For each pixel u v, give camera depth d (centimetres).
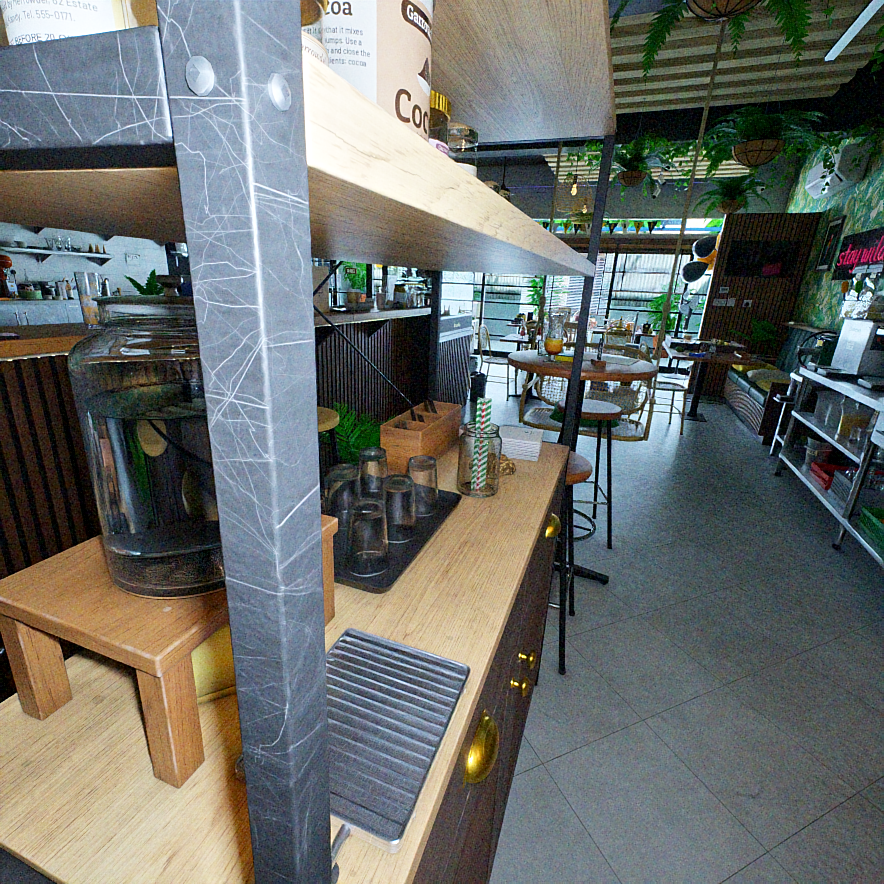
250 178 11.9
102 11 20.1
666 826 127.3
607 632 196.6
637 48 351.3
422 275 396.3
